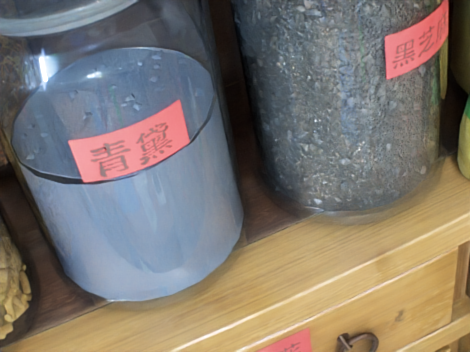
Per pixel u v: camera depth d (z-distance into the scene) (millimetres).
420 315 506
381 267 452
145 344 428
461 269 519
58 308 455
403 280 471
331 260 450
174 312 441
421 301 495
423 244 456
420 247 457
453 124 515
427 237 454
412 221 461
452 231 461
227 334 432
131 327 438
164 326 435
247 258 461
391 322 495
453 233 463
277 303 435
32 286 471
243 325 433
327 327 468
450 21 600
